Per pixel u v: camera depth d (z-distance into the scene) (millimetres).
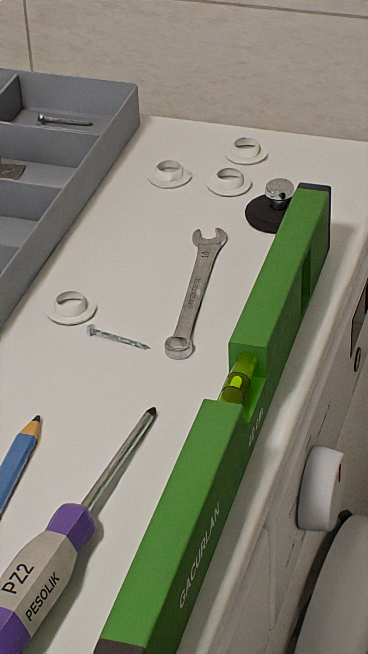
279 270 828
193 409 807
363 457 1133
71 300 896
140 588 633
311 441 850
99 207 985
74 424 801
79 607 691
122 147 1041
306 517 837
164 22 1156
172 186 998
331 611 921
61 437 792
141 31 1167
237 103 1180
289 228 864
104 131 1000
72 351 855
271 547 785
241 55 1152
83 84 1069
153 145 1051
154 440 787
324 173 1010
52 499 753
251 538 731
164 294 899
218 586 699
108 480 750
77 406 813
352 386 981
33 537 731
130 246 944
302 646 901
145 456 777
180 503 676
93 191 996
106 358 848
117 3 1159
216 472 693
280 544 803
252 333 781
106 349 855
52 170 1022
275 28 1128
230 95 1178
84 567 712
